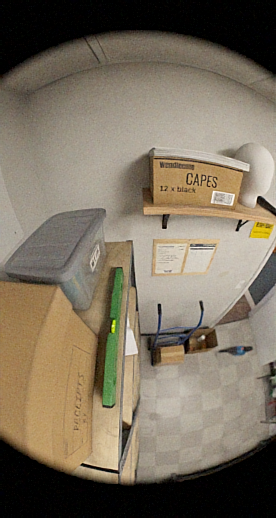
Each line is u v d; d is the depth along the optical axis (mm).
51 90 184
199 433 574
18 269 271
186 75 170
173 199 363
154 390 1206
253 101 166
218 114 283
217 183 317
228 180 305
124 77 199
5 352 92
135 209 617
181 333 1816
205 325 1654
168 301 1150
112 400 190
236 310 1969
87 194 563
